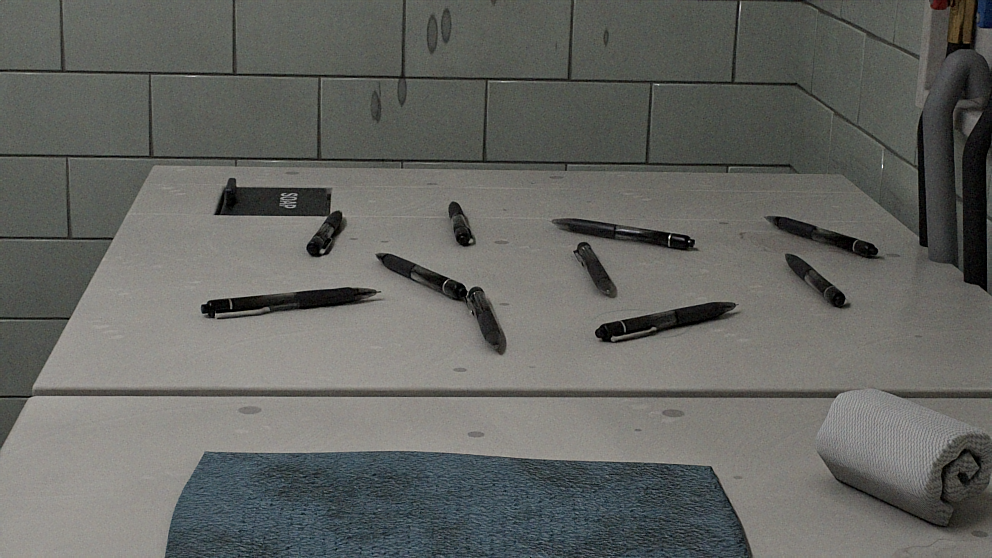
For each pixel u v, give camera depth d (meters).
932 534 0.947
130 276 1.389
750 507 0.975
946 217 1.493
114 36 2.081
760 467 1.034
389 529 0.923
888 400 0.994
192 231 1.533
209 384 1.147
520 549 0.903
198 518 0.926
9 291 2.156
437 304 1.339
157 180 1.723
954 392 1.184
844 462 0.988
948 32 1.526
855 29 1.901
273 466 0.995
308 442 1.051
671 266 1.467
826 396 1.178
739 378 1.191
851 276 1.453
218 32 2.089
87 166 2.121
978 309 1.370
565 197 1.704
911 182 1.702
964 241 1.439
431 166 2.153
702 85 2.151
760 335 1.287
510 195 1.705
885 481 0.963
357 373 1.177
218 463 1.001
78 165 2.120
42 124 2.103
